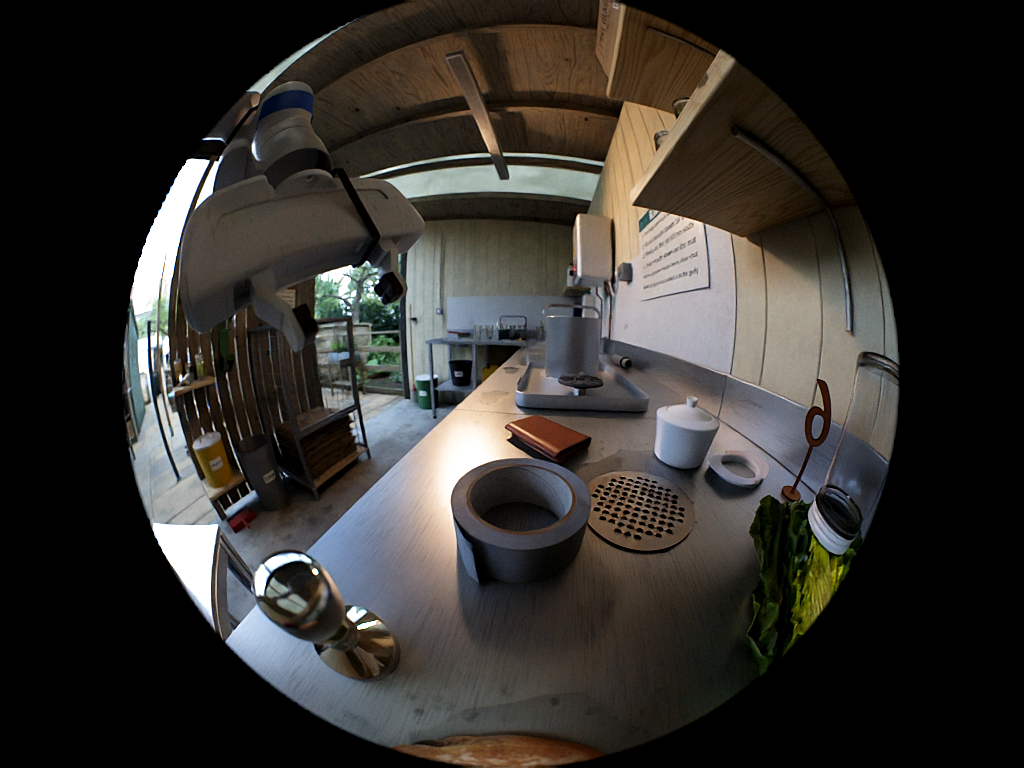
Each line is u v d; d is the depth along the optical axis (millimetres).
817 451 120
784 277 193
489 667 65
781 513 91
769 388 259
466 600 115
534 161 1363
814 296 131
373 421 2508
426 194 2123
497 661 70
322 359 4309
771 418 238
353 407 1605
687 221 465
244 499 826
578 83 531
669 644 58
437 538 170
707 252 414
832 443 91
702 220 281
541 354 1374
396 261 151
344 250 129
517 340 2430
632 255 983
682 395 575
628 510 196
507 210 2477
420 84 543
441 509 207
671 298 650
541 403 489
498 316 2918
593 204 1722
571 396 476
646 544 151
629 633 78
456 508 155
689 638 55
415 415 2770
